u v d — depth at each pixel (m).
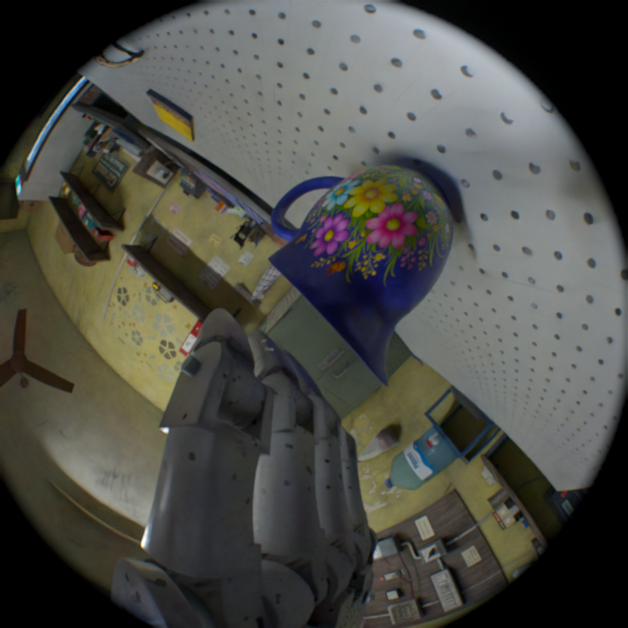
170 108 0.141
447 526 0.394
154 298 1.242
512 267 0.072
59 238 0.658
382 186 0.075
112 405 1.126
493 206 0.057
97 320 1.205
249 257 1.242
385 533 0.609
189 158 0.513
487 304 0.125
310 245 0.093
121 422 1.096
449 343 0.289
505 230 0.060
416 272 0.082
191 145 0.372
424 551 0.331
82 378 0.977
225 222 1.143
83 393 0.906
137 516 0.552
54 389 0.622
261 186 0.395
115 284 1.144
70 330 1.075
